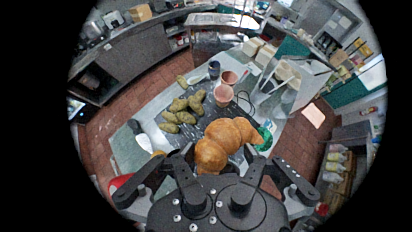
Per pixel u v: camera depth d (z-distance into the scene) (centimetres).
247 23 96.4
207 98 42.9
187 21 81.3
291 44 120.0
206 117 38.6
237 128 12.9
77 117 55.5
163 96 40.1
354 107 115.8
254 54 64.7
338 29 90.6
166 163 6.8
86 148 56.6
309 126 139.5
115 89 104.7
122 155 23.5
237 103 43.5
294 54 129.9
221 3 148.1
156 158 6.6
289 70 56.8
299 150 116.2
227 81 46.9
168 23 149.0
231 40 131.2
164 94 40.7
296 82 53.4
